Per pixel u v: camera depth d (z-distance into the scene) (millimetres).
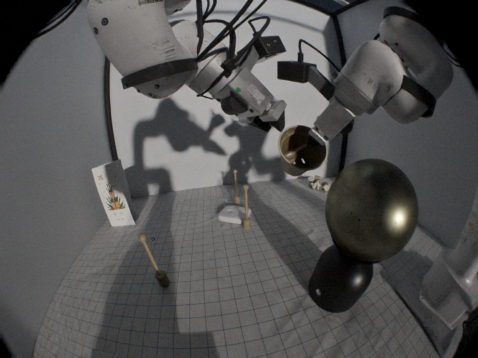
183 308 203
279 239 340
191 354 141
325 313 178
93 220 377
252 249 318
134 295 214
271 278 250
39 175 155
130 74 87
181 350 144
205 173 636
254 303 211
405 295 143
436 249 199
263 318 188
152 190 623
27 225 120
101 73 294
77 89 211
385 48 53
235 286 241
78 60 148
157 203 545
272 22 330
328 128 201
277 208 466
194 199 554
